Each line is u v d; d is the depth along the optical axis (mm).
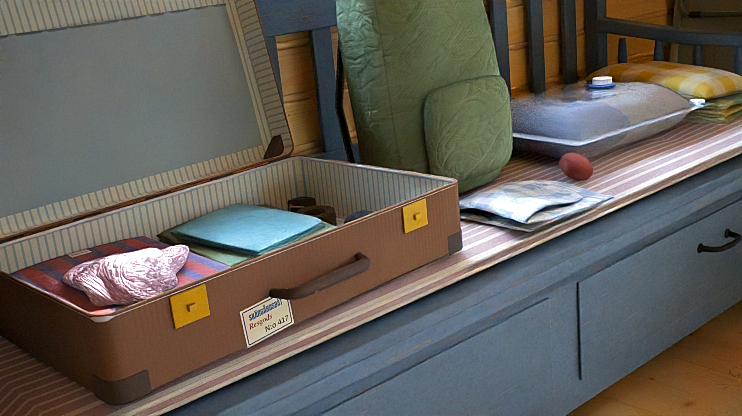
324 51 1837
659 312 1729
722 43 2153
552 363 1528
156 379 997
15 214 1316
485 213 1479
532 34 2265
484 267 1361
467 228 1455
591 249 1501
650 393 1849
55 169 1355
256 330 1087
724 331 2086
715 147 1824
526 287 1397
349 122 1953
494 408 1430
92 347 967
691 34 2208
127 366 968
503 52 2203
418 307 1284
